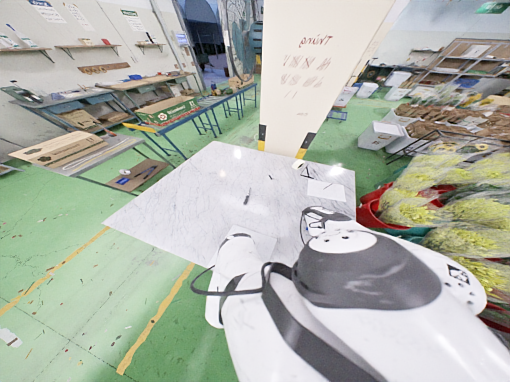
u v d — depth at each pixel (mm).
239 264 225
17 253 1253
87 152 1245
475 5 4295
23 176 1898
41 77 2076
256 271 183
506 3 4130
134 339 924
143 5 2743
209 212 758
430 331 65
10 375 815
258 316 110
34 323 961
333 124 3356
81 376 820
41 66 2041
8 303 1026
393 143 2473
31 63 1964
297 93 691
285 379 74
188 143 2588
